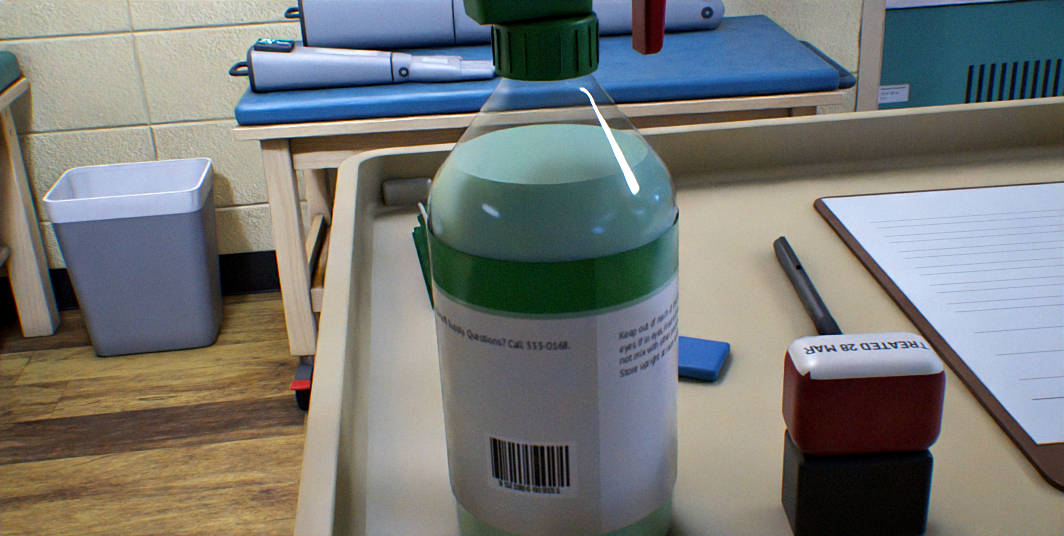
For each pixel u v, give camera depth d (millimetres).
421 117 1938
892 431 373
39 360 2388
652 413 364
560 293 333
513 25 329
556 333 338
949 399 479
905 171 746
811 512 387
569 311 335
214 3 2404
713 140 735
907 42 2873
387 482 438
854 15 2598
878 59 2643
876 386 367
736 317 558
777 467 437
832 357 371
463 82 1987
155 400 2212
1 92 2264
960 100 2954
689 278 603
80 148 2485
